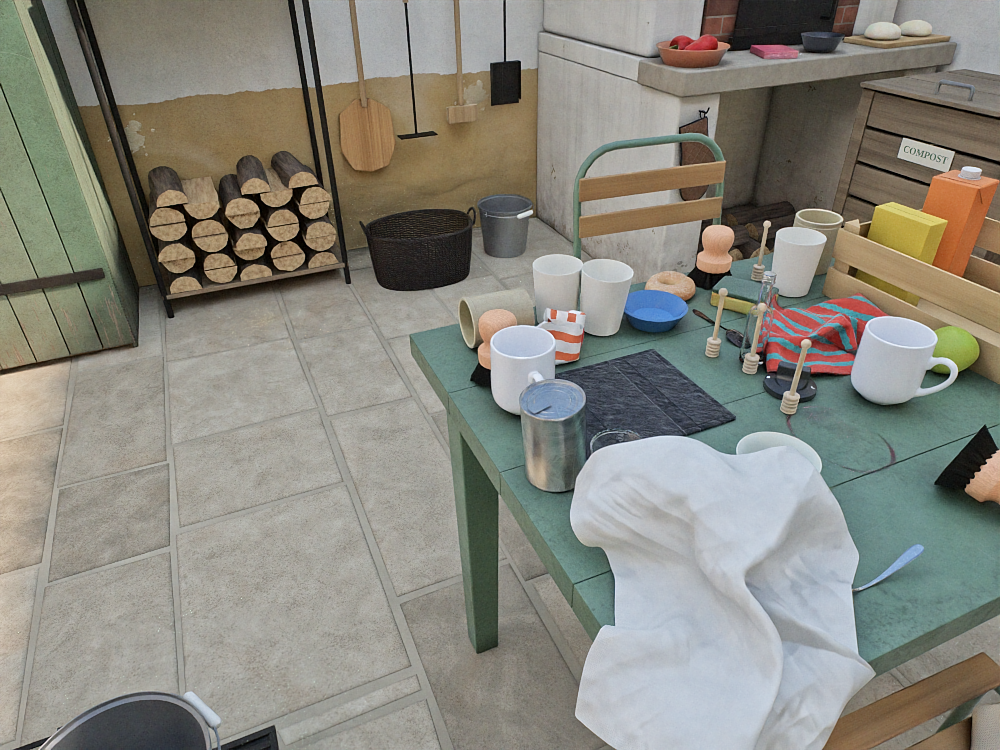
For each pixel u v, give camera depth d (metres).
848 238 1.134
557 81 3.081
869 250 1.104
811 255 1.151
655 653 0.607
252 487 1.924
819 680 0.598
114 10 2.494
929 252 1.089
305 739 1.331
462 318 1.097
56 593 1.628
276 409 2.232
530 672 1.436
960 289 0.987
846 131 2.998
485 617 1.415
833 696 0.590
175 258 2.650
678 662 0.611
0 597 1.621
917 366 0.880
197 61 2.674
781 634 0.630
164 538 1.768
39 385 2.371
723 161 1.554
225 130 2.835
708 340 1.036
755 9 2.535
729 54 2.533
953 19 2.693
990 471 0.740
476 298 1.046
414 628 1.530
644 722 0.580
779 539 0.634
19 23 1.958
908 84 2.427
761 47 2.504
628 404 0.940
